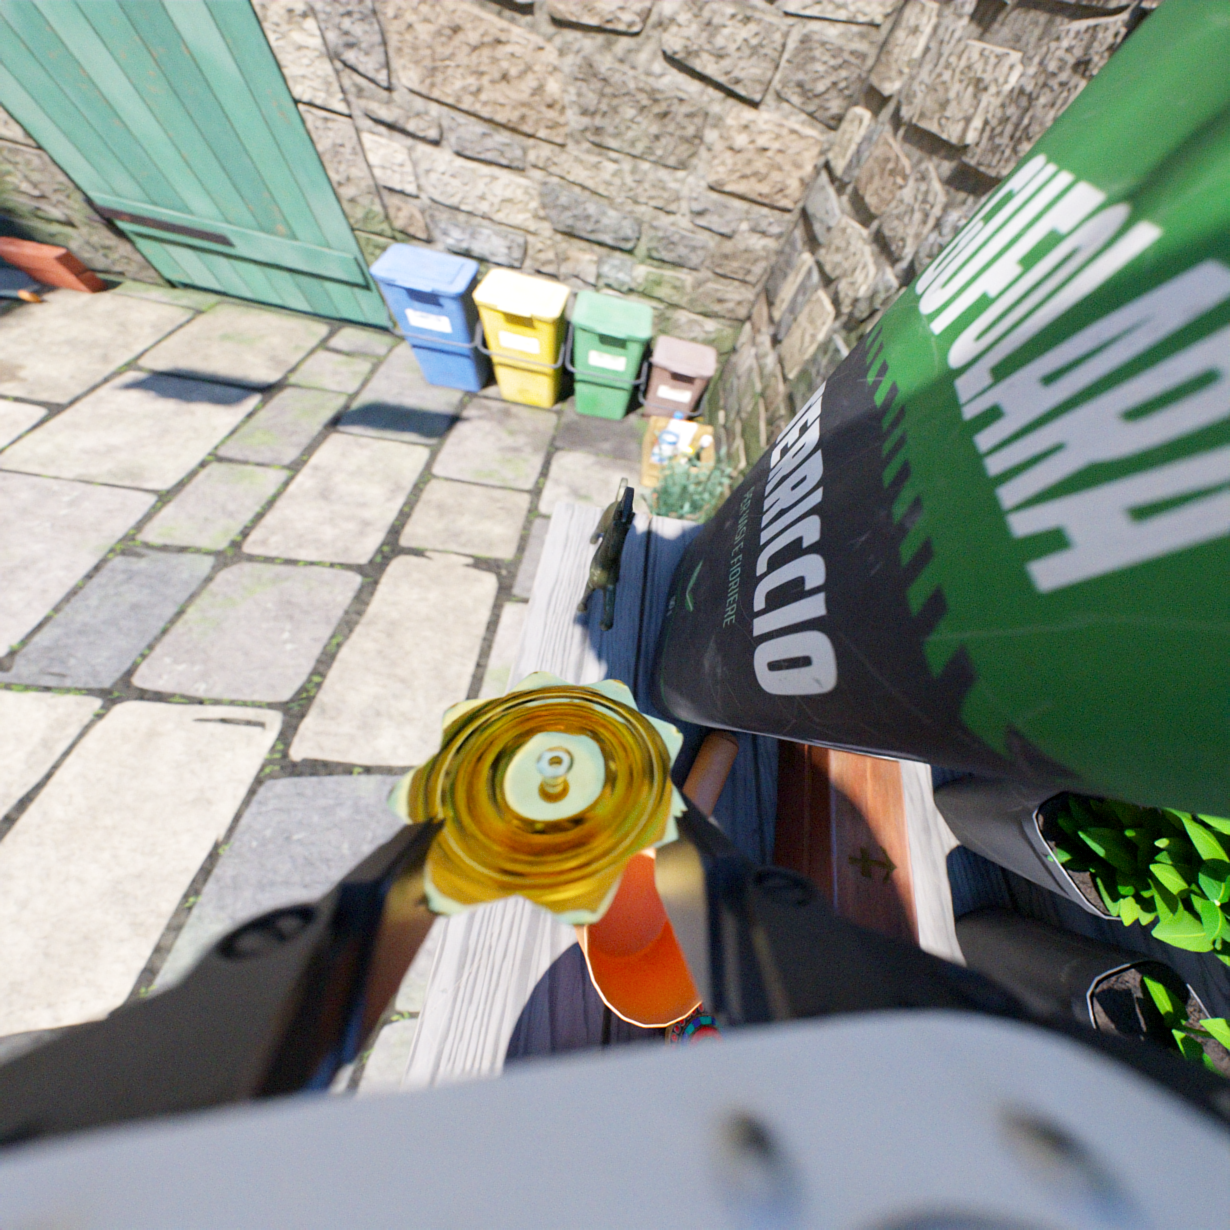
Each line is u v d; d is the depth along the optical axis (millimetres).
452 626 1092
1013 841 235
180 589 990
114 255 1421
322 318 1636
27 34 937
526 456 1484
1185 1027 178
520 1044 185
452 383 1566
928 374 96
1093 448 53
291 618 1011
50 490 1045
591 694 109
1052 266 71
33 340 1273
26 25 924
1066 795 235
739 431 1364
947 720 66
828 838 211
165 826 768
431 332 1339
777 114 990
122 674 876
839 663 90
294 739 884
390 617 1068
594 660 290
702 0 833
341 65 957
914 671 70
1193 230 51
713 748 251
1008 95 518
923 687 69
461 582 1165
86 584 951
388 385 1519
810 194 1116
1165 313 51
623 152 1075
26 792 751
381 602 1083
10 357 1223
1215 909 161
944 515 73
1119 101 69
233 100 1022
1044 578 53
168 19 902
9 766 763
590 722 109
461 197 1192
